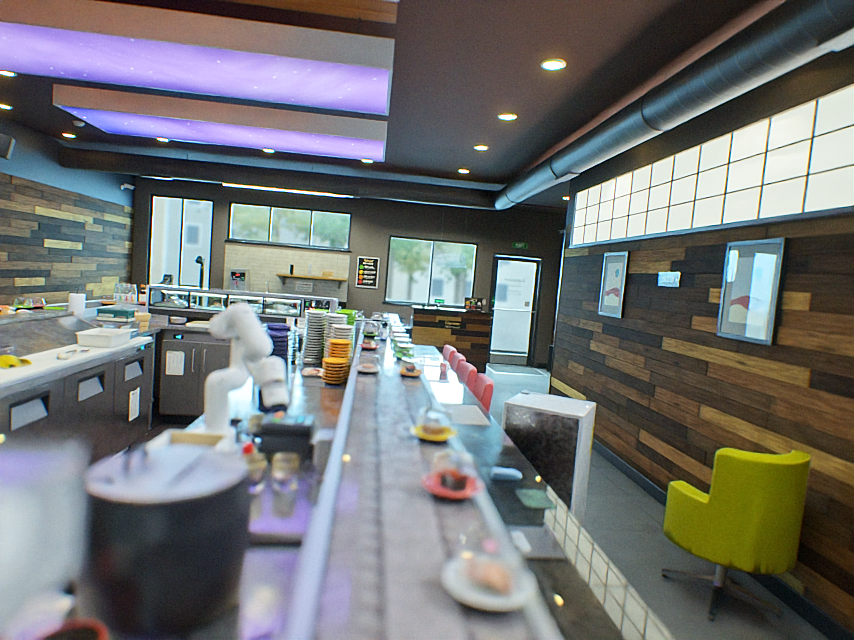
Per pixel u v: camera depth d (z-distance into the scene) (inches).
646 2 103.31
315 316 148.41
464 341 340.27
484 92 159.66
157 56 120.88
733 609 109.52
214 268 382.48
